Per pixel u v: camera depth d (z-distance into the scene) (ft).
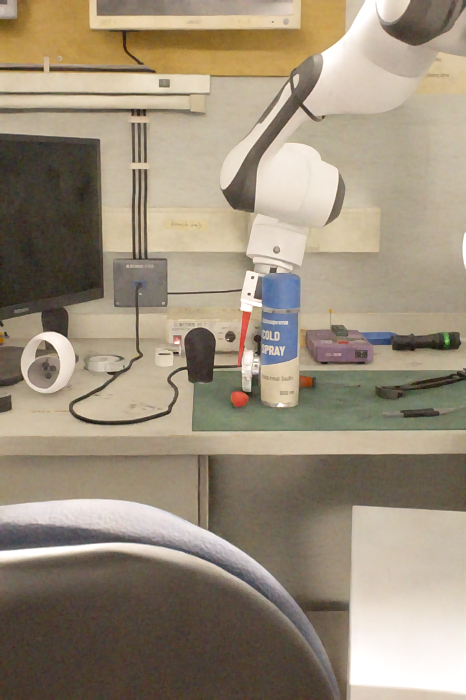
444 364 5.236
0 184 4.707
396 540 3.235
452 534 3.291
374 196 5.999
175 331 5.427
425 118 5.912
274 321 4.152
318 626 6.028
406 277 6.110
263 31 5.719
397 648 2.504
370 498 6.406
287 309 4.138
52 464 3.920
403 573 2.970
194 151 5.906
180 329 5.426
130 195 5.948
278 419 4.037
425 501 6.423
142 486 3.952
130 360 5.227
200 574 1.339
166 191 5.950
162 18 5.222
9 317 4.858
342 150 5.935
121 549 1.308
